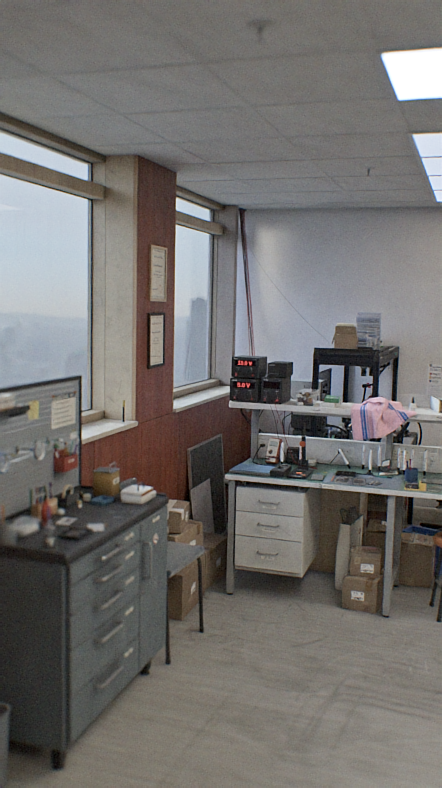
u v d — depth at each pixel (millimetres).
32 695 2866
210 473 5743
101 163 4380
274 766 2984
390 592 4424
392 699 3516
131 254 4382
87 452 3956
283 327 6707
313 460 4936
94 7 2176
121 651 3256
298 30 2321
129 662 3334
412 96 2982
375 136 3728
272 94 3029
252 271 6742
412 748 3128
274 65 2663
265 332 6763
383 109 3219
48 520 2889
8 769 2926
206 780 2886
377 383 5141
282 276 6663
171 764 2982
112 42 2466
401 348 6413
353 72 2722
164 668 3765
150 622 3535
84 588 2896
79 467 3764
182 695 3509
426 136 3666
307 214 6540
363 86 2891
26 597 2829
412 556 4939
